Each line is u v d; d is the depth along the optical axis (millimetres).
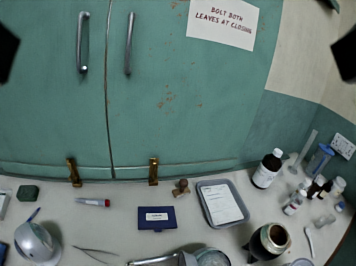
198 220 381
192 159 495
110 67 293
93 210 348
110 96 325
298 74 486
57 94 282
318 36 413
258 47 352
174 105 380
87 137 358
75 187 397
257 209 423
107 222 329
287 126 628
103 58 279
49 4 178
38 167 346
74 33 233
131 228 330
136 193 437
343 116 490
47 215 282
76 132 342
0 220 183
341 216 334
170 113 388
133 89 332
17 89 236
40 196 322
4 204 223
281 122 596
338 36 433
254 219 387
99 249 257
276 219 381
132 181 467
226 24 303
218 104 413
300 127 679
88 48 259
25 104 261
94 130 354
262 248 221
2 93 220
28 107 267
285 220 374
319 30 399
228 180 512
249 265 255
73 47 247
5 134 268
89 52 263
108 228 314
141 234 321
